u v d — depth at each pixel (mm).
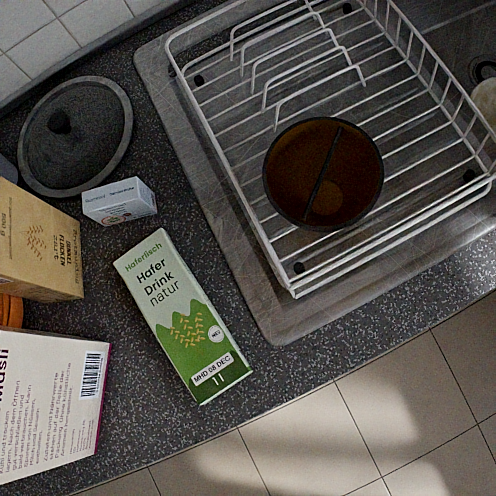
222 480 1374
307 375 548
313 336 557
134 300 611
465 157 576
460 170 572
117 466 562
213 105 663
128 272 600
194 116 664
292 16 675
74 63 713
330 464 1327
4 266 460
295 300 570
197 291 576
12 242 483
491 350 1312
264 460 1366
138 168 657
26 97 725
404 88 614
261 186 619
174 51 693
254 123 643
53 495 567
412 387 1336
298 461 1347
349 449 1327
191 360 557
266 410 547
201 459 1402
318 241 570
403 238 550
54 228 579
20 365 412
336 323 556
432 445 1281
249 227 608
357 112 619
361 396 1360
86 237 647
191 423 559
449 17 800
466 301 531
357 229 579
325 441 1347
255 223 515
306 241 591
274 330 565
